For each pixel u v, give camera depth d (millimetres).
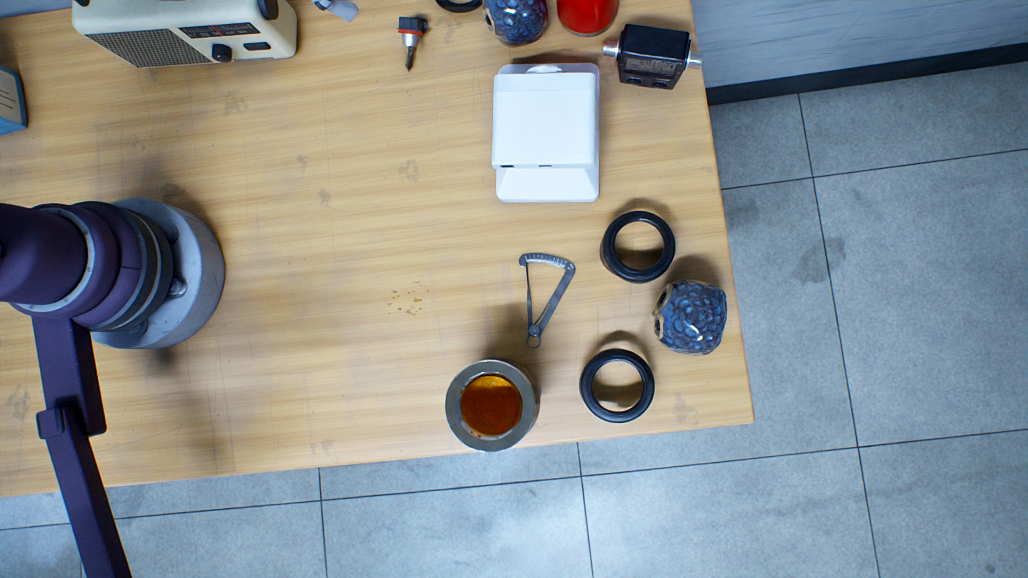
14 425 714
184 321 667
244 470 684
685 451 1335
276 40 685
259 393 693
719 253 665
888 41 1182
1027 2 1089
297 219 712
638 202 680
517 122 606
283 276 706
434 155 706
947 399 1299
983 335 1307
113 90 753
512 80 610
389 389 680
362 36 731
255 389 694
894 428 1302
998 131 1353
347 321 693
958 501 1275
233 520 1405
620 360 617
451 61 718
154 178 734
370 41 729
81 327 600
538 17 647
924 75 1377
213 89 741
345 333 692
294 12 723
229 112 735
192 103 741
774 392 1333
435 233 696
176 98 744
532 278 680
